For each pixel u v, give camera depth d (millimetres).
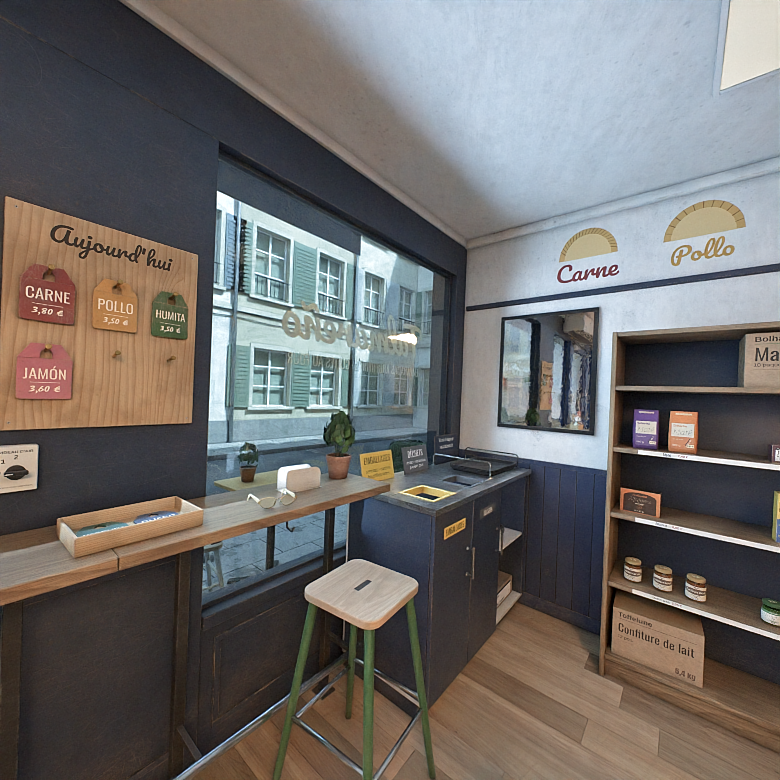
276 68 1350
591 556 2213
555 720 1590
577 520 2266
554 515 2355
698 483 1892
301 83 1411
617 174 1900
